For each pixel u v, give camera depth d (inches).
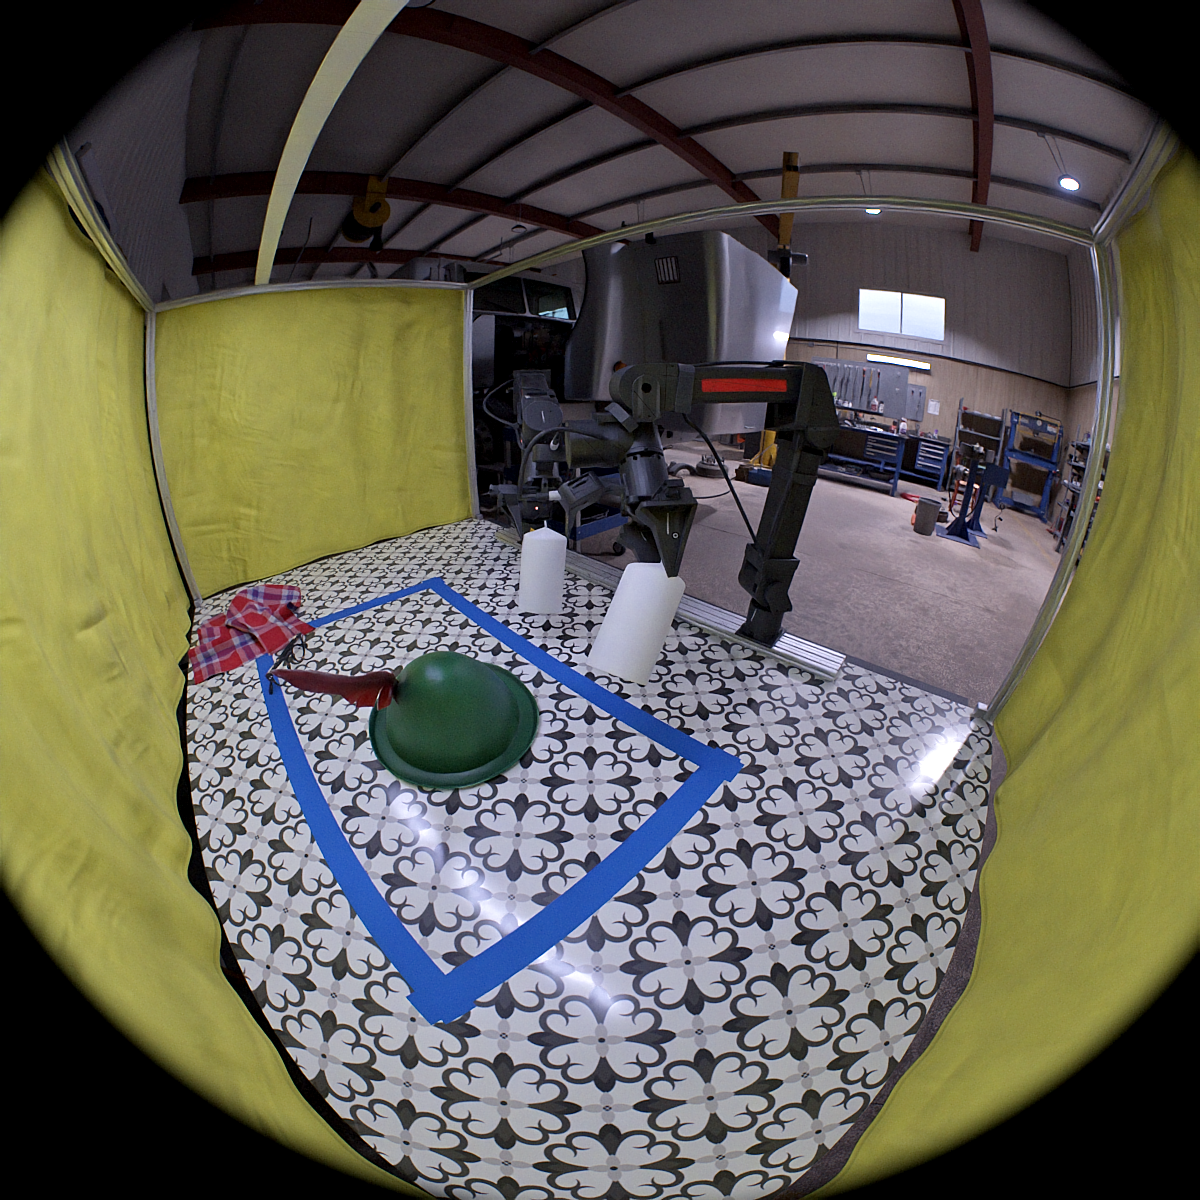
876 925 8.64
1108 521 10.11
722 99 98.47
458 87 81.68
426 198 178.19
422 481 45.04
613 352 108.38
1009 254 143.90
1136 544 7.91
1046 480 180.77
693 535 125.41
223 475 26.98
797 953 8.35
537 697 21.83
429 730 15.39
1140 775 3.63
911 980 5.78
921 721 18.86
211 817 9.79
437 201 185.71
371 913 8.89
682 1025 6.17
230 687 18.18
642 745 18.84
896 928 8.22
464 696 16.03
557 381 157.01
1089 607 11.04
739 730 19.70
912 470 257.60
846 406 212.81
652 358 116.61
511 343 169.18
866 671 23.75
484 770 16.61
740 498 170.16
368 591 31.85
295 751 15.34
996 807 11.86
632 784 16.56
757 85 82.28
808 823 13.96
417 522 46.07
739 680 23.56
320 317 28.98
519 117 116.36
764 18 36.60
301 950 6.20
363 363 34.80
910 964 6.47
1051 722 11.17
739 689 22.79
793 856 12.50
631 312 106.18
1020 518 183.45
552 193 216.85
